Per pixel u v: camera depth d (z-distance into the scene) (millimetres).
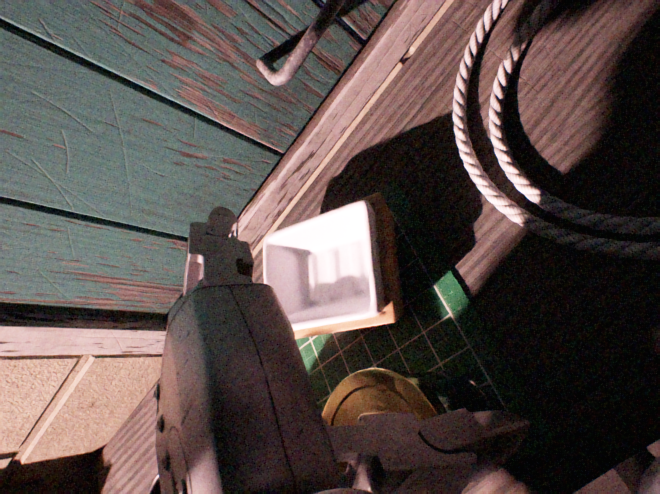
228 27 300
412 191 349
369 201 326
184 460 114
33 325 391
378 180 373
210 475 106
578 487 245
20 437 494
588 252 261
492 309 291
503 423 166
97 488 678
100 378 489
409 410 217
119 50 278
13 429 478
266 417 114
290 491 105
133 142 326
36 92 273
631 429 233
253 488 103
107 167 330
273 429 113
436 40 361
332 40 345
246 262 181
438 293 315
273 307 147
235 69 323
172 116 326
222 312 136
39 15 247
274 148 393
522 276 282
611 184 260
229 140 364
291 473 107
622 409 237
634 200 251
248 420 112
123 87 295
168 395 139
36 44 257
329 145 410
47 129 291
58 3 248
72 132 300
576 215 259
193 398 118
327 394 363
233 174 391
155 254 412
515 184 289
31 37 254
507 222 295
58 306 400
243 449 108
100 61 277
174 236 411
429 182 340
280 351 130
